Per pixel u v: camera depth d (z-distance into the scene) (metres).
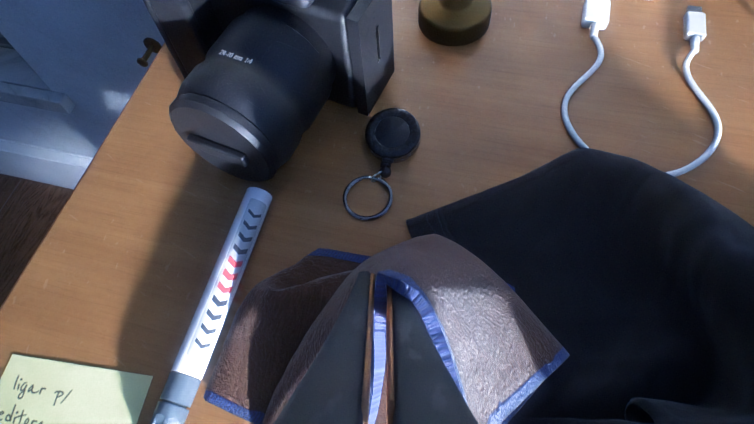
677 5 0.347
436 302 0.144
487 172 0.295
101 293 0.277
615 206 0.264
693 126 0.300
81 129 0.995
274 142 0.261
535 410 0.228
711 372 0.221
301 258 0.278
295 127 0.270
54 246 0.293
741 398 0.202
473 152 0.303
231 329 0.251
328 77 0.286
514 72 0.330
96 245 0.291
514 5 0.358
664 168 0.288
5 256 1.173
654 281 0.244
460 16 0.333
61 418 0.247
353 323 0.123
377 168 0.302
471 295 0.189
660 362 0.225
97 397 0.250
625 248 0.256
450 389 0.100
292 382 0.213
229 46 0.262
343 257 0.271
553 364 0.211
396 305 0.133
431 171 0.299
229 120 0.246
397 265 0.144
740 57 0.322
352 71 0.295
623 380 0.223
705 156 0.286
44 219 1.213
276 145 0.263
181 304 0.270
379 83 0.319
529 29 0.346
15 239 1.193
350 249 0.279
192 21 0.287
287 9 0.273
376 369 0.156
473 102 0.320
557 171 0.284
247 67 0.256
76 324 0.269
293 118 0.267
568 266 0.261
